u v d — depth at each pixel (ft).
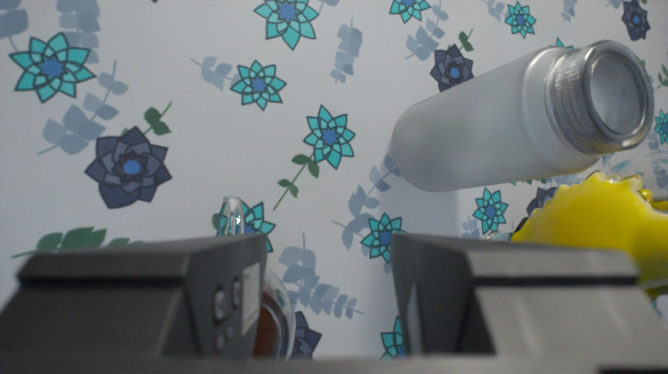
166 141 1.012
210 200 1.036
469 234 1.314
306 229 1.119
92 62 0.970
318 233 1.130
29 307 0.224
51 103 0.931
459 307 0.259
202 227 1.022
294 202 1.114
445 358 0.189
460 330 0.257
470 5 1.412
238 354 0.374
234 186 1.061
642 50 1.731
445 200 1.293
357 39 1.236
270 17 1.143
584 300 0.228
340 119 1.189
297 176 1.125
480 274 0.233
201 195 1.029
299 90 1.152
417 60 1.308
